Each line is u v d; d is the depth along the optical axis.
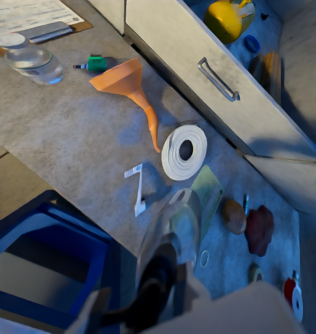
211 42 0.346
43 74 0.318
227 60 0.353
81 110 0.381
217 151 0.561
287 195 0.639
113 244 0.492
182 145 0.492
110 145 0.381
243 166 0.599
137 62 0.432
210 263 0.386
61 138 0.336
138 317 0.084
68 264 0.425
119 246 0.499
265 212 0.534
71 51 0.432
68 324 0.247
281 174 0.550
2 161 0.535
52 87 0.369
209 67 0.407
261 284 0.092
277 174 0.568
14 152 0.289
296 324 0.072
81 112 0.379
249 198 0.545
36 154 0.304
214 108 0.534
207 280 0.366
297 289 0.442
